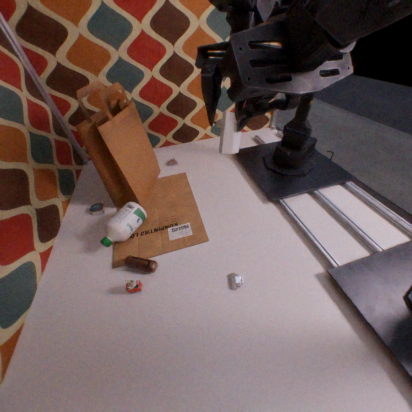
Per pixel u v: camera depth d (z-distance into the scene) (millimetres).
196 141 1050
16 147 531
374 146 2570
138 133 647
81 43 665
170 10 674
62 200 685
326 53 150
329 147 2606
